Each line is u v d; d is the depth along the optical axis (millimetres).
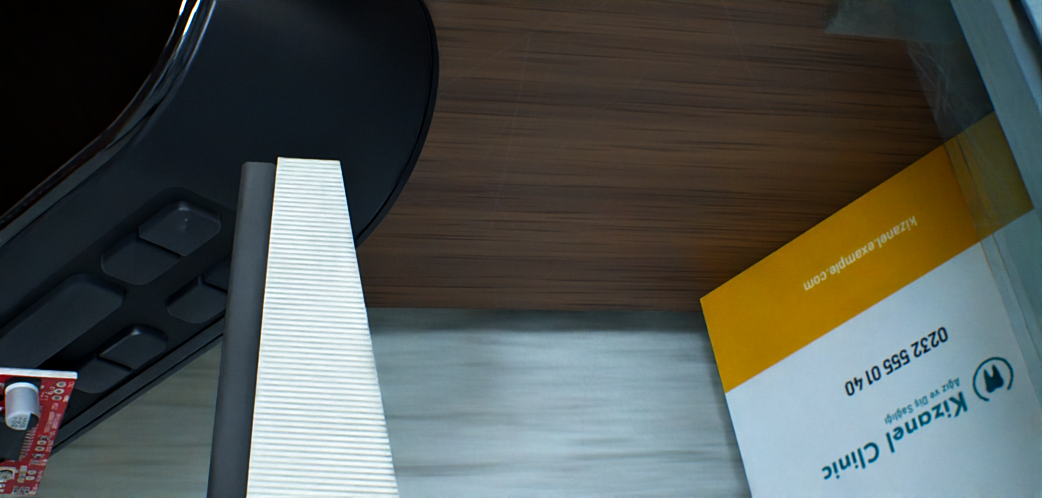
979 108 421
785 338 448
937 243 423
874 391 424
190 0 273
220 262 305
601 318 490
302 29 286
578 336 484
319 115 290
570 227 434
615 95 393
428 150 398
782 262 456
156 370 331
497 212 423
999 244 410
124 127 274
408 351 465
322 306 91
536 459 457
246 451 85
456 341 471
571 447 463
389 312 471
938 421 408
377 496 81
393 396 456
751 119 409
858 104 411
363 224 306
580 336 484
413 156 306
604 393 476
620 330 490
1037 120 323
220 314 319
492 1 360
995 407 398
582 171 415
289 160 100
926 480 406
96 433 425
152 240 293
